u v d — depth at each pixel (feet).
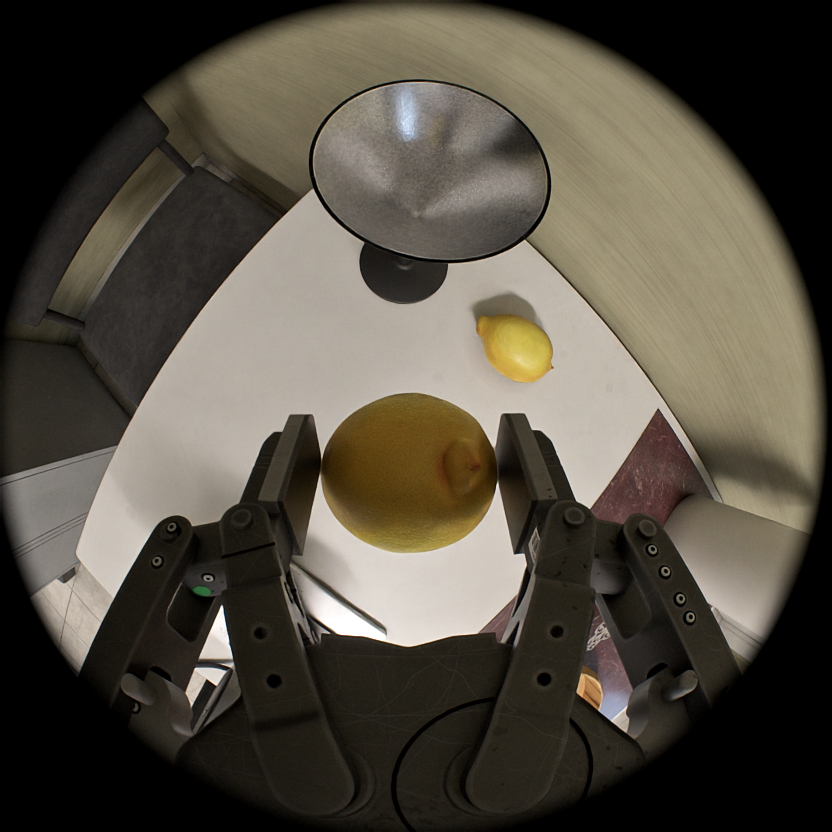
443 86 0.467
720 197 0.429
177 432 1.003
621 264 0.888
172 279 1.796
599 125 0.526
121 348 1.789
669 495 1.187
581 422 1.124
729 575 0.780
